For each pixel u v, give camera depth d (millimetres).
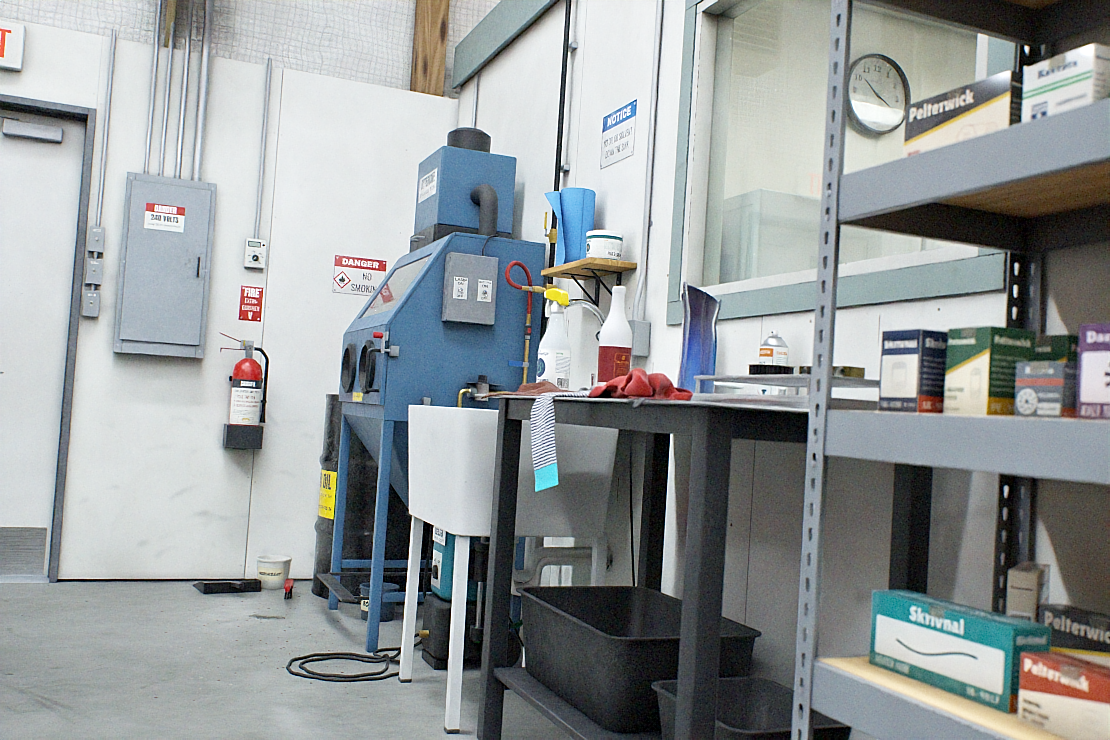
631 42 3318
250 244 4693
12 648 3286
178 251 4506
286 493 4776
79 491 4442
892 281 2077
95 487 4466
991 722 1277
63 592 4197
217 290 4670
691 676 1674
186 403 4613
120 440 4507
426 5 5076
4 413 4414
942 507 1916
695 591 1682
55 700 2785
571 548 3137
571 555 3129
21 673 3017
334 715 2812
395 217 4990
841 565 2168
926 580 1857
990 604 1794
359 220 4922
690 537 1710
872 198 1501
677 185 2943
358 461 4362
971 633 1384
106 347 4490
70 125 4526
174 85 4610
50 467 4479
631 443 2895
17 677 2974
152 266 4465
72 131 4529
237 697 2919
